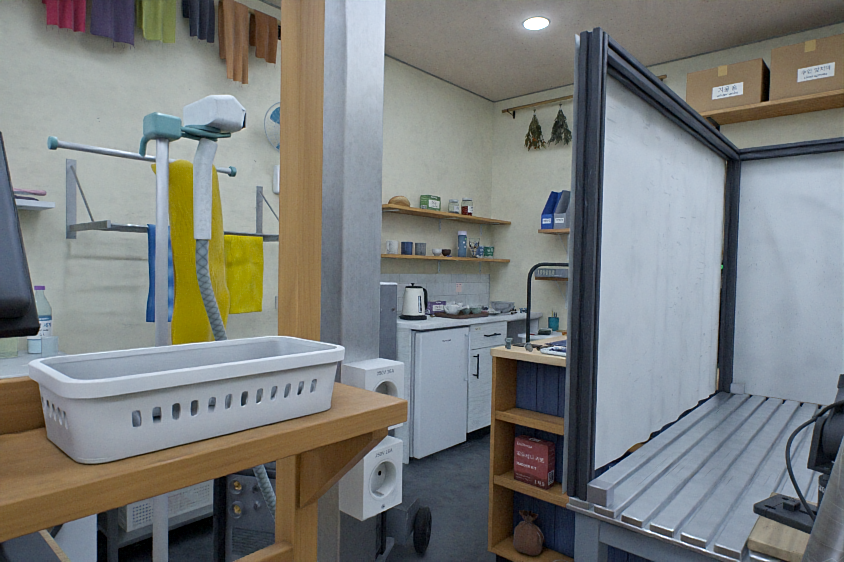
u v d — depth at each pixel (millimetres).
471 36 3310
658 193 1057
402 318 3474
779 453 985
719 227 1453
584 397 761
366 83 600
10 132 2104
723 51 3416
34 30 2151
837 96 2834
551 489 2019
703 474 875
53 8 2088
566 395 784
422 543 2187
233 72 2681
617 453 942
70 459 308
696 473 910
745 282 1475
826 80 2842
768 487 827
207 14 2553
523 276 4417
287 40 529
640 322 1020
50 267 2220
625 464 913
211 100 923
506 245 4525
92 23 2204
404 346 3267
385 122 3638
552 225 3955
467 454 3456
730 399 1401
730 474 877
